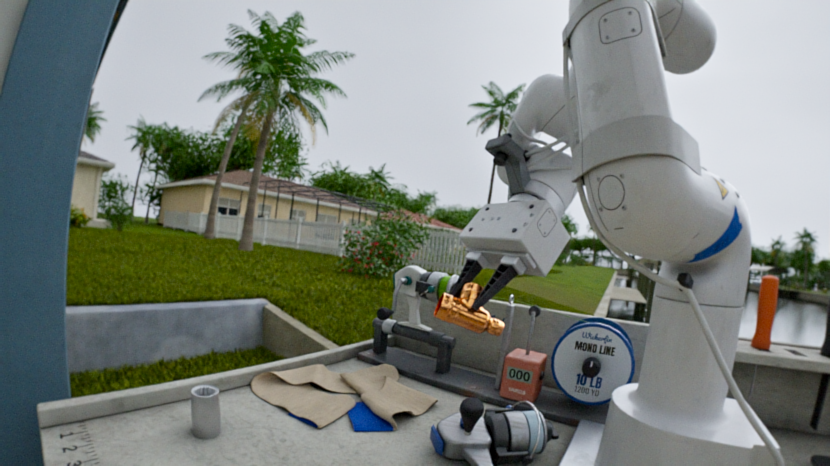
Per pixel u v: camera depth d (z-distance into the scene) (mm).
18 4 199
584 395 401
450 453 306
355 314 3819
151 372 2134
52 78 235
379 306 4330
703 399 212
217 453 262
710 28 241
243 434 302
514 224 388
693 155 191
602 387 390
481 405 264
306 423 350
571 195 433
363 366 560
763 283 340
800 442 295
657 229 190
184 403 330
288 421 347
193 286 3410
